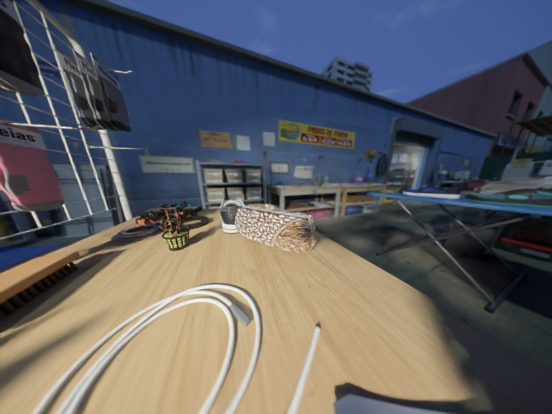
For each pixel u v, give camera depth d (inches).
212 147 80.30
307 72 87.99
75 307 6.15
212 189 69.92
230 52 72.82
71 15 52.74
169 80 67.05
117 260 9.70
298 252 9.53
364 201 110.79
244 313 5.63
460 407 3.42
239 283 7.51
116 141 64.96
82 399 3.57
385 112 125.36
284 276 8.04
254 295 6.74
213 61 71.66
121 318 5.65
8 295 5.73
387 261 42.98
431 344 4.72
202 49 69.00
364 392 3.67
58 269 8.10
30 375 4.02
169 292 6.94
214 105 76.09
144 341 4.85
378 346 4.67
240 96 79.77
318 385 3.80
